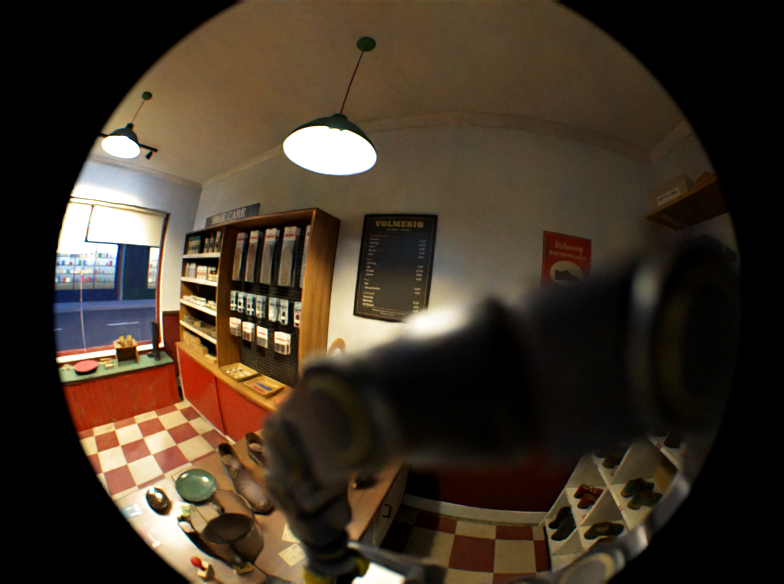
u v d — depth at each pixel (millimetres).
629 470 539
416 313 1270
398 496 1109
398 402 56
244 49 463
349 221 1388
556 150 962
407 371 58
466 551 891
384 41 578
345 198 1394
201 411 1683
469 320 56
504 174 1083
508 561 744
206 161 1531
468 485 1204
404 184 1267
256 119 1106
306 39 517
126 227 1256
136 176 1143
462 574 705
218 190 1942
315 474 83
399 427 56
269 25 366
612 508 540
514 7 258
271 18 327
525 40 417
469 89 851
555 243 1018
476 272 1168
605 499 568
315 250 1212
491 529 1061
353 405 64
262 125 1194
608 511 546
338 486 113
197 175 1777
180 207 1880
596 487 852
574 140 909
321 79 829
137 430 1044
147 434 1092
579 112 718
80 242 673
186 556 148
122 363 1218
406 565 99
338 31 498
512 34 409
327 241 1301
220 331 1549
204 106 786
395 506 1083
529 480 1074
